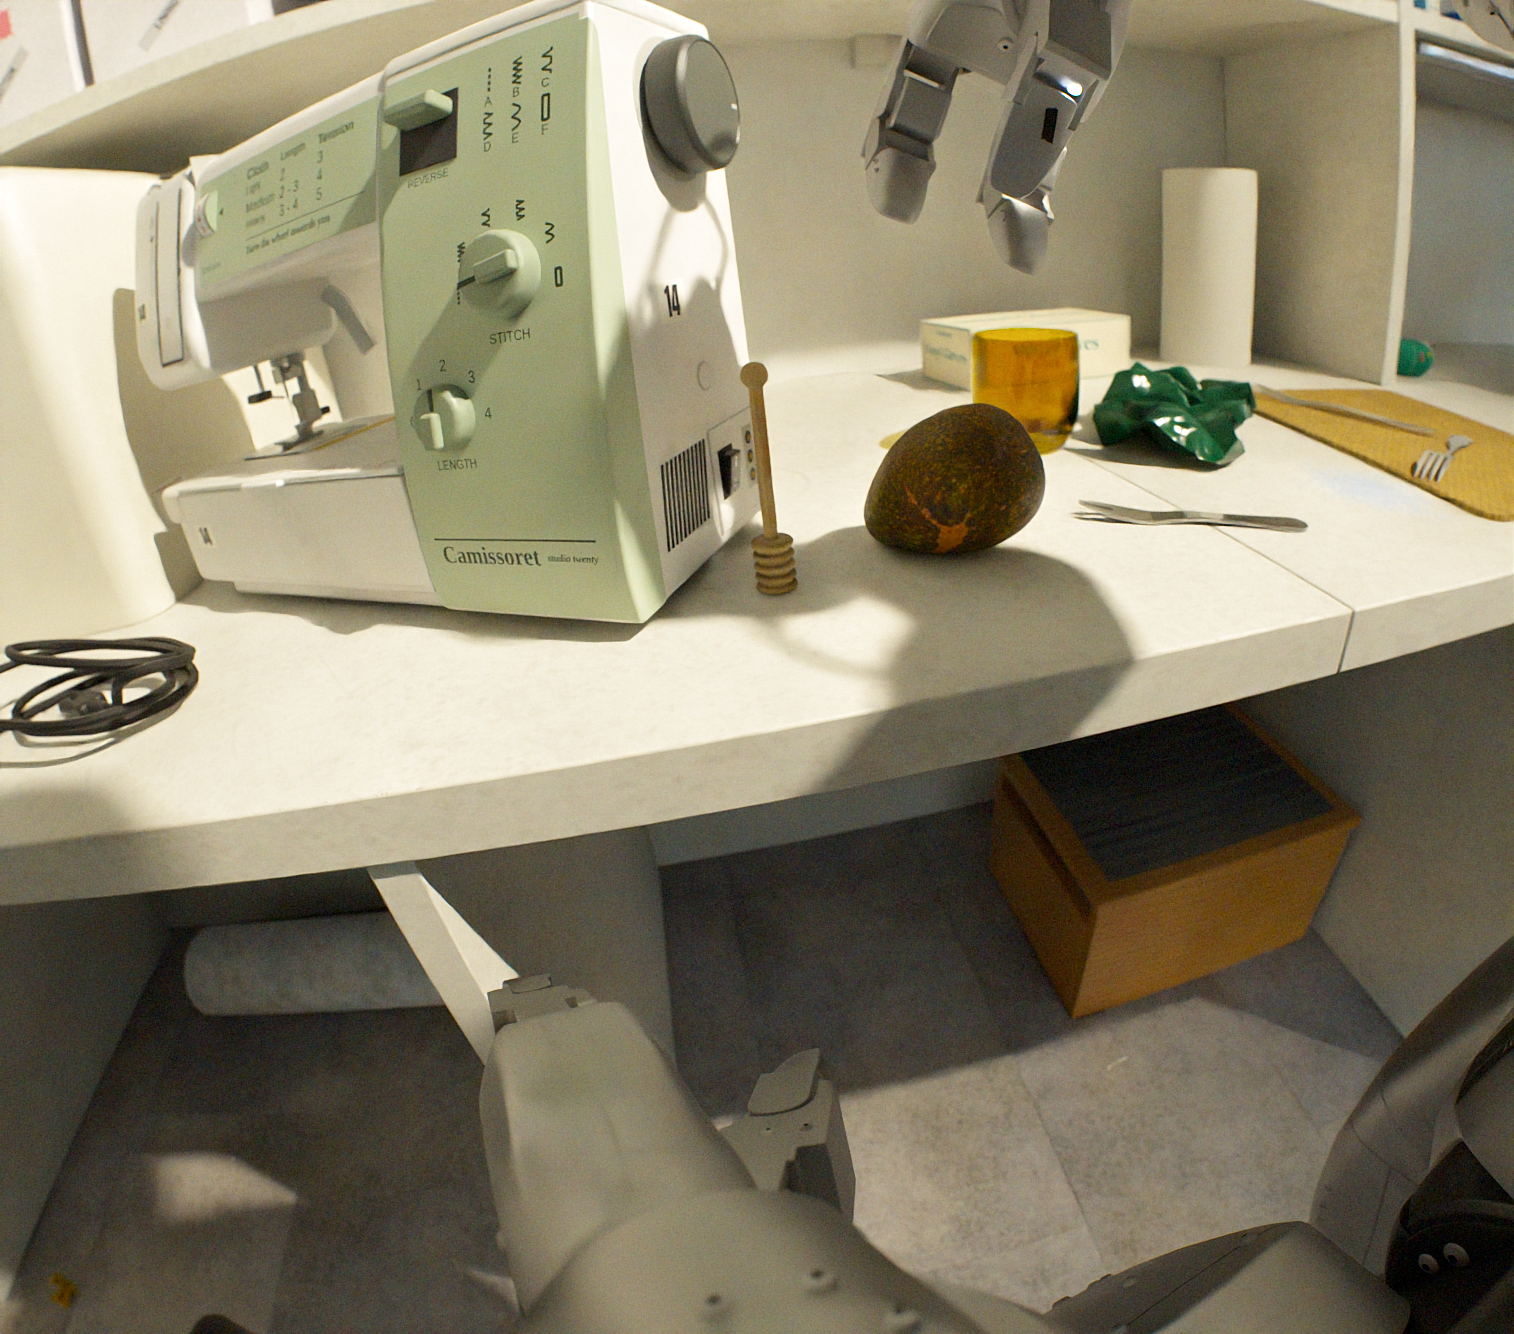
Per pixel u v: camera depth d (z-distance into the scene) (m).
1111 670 0.289
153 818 0.265
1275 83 0.691
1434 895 0.707
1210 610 0.313
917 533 0.372
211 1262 0.666
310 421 0.495
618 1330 0.062
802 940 1.085
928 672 0.298
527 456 0.321
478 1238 0.721
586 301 0.285
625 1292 0.068
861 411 0.707
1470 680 0.641
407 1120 0.861
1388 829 0.780
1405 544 0.348
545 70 0.262
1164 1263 0.168
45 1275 0.609
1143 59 0.750
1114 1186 0.698
